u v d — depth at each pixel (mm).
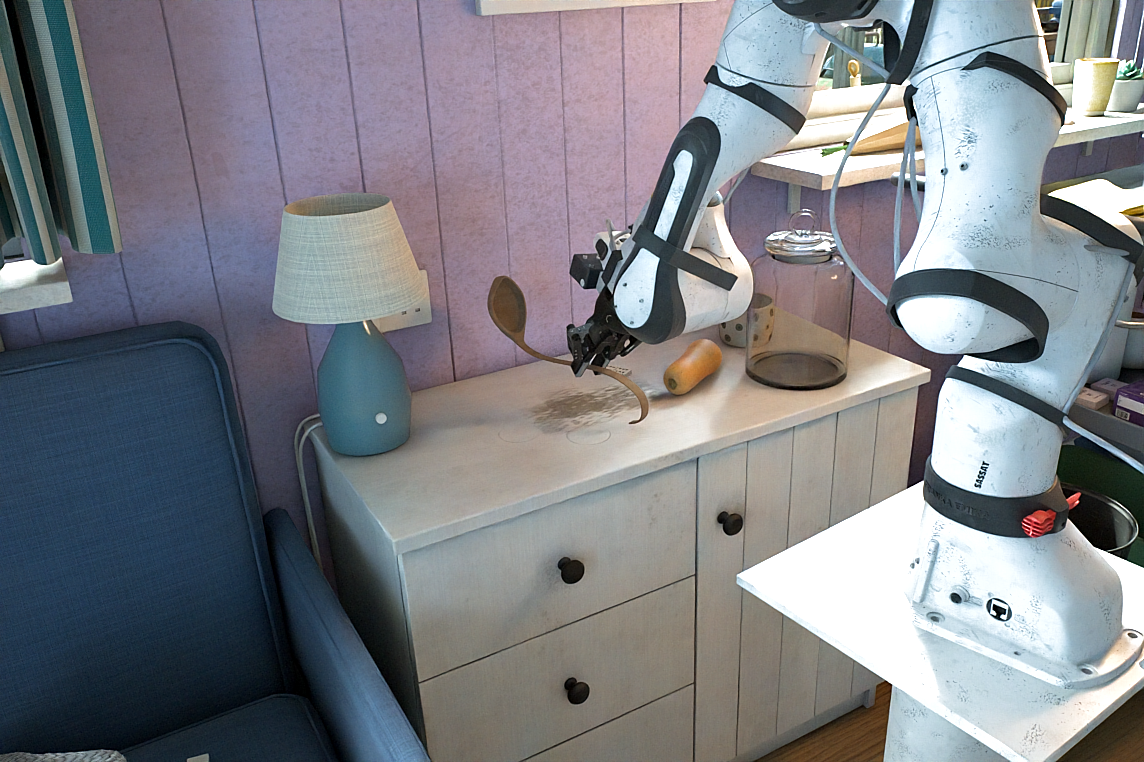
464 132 1415
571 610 1299
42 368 1115
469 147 1427
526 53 1424
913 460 2235
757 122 977
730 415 1377
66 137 1030
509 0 1362
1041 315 772
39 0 973
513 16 1395
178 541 1206
